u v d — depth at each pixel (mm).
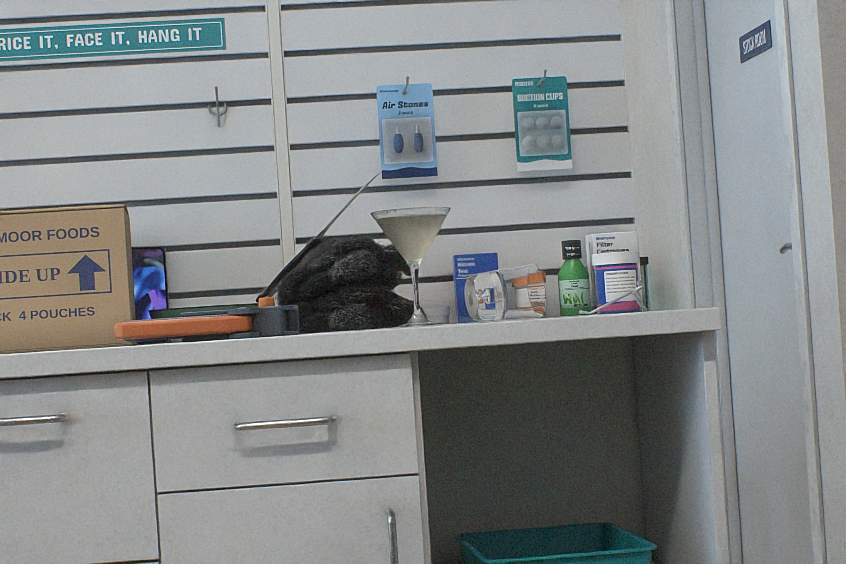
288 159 2925
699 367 2561
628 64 5390
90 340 2595
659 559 2885
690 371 2614
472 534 2864
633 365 2982
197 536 2438
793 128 3842
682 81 4798
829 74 3663
